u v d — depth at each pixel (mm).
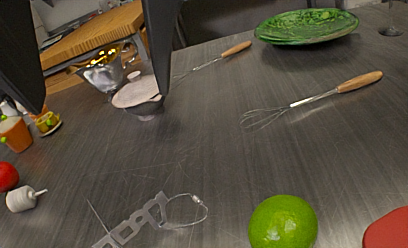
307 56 493
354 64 418
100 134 489
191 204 288
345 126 308
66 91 814
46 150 510
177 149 378
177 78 592
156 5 58
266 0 2334
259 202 262
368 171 243
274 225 179
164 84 83
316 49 507
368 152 263
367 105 324
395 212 185
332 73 416
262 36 547
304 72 446
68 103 706
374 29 511
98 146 455
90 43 769
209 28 2519
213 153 348
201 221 265
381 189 221
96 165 408
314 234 177
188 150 369
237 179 298
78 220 315
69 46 807
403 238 164
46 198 374
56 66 820
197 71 590
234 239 236
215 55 639
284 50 547
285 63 495
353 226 204
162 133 425
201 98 480
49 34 2507
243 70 523
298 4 2336
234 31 2530
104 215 311
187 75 571
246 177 296
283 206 188
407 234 165
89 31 960
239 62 562
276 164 297
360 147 272
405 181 216
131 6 1264
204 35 2562
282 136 332
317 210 231
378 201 212
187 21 2481
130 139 440
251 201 266
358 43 477
